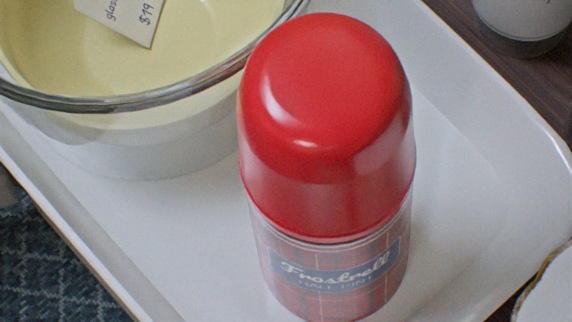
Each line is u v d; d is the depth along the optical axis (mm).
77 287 1594
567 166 721
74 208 757
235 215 768
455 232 757
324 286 686
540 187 741
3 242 1619
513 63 801
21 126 794
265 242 674
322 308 716
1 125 776
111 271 715
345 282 682
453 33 752
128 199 775
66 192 770
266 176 598
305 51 579
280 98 572
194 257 760
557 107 790
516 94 737
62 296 1591
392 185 611
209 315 748
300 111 570
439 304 729
